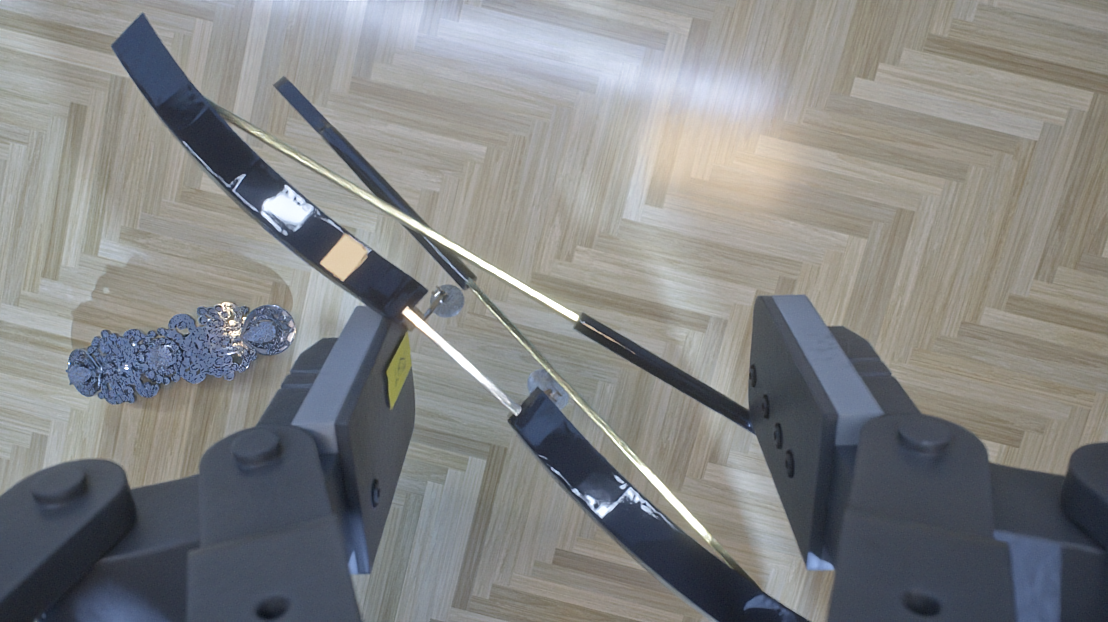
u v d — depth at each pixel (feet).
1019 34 0.946
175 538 0.283
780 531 1.027
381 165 1.001
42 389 1.056
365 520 0.343
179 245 1.025
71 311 1.042
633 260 0.998
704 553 0.356
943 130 0.963
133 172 1.018
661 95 0.975
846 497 0.305
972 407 0.997
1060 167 0.960
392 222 1.008
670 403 1.016
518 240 1.003
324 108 0.997
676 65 0.970
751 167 0.979
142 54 0.391
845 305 0.991
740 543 1.031
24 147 1.022
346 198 1.008
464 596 1.058
